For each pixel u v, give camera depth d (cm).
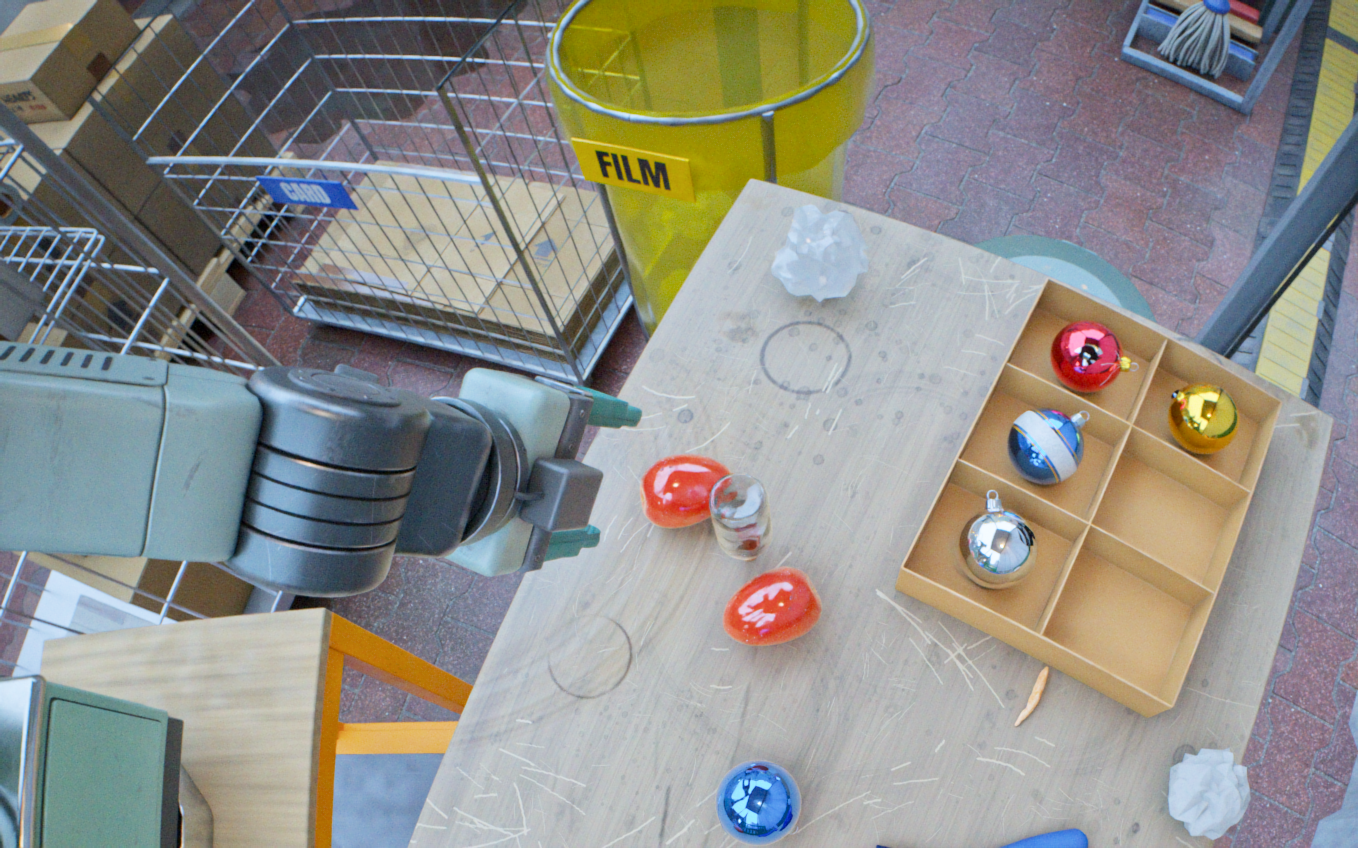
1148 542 59.7
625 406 42.0
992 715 60.1
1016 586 59.8
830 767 60.2
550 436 35.4
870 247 61.0
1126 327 57.2
